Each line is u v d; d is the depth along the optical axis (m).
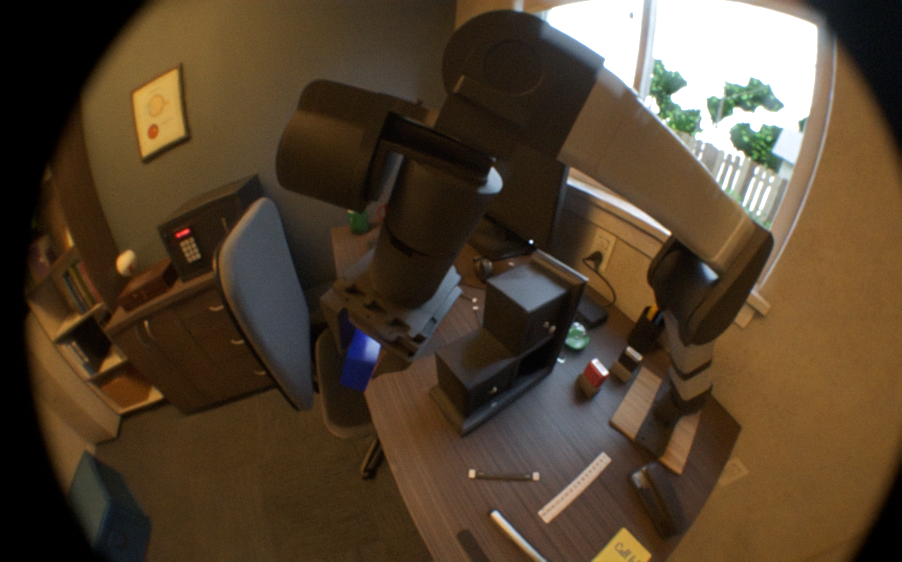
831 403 0.175
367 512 0.796
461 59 0.074
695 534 0.492
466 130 0.089
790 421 0.269
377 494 0.861
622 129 0.096
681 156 0.106
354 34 0.674
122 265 0.461
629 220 0.564
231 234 0.331
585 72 0.077
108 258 0.402
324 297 0.184
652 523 0.280
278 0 0.369
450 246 0.148
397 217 0.134
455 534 0.288
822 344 0.206
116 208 0.387
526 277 0.401
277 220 0.568
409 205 0.125
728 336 0.417
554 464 0.377
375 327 0.174
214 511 0.572
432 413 0.440
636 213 0.556
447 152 0.119
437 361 0.413
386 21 0.690
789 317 0.275
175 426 0.782
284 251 0.613
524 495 0.338
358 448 1.002
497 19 0.062
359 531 0.729
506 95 0.080
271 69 0.594
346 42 0.686
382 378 0.485
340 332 0.206
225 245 0.303
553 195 0.597
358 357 0.218
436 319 0.216
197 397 0.848
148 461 0.544
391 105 0.090
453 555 0.263
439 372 0.428
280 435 0.965
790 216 0.259
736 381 0.407
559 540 0.281
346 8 0.560
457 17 0.785
